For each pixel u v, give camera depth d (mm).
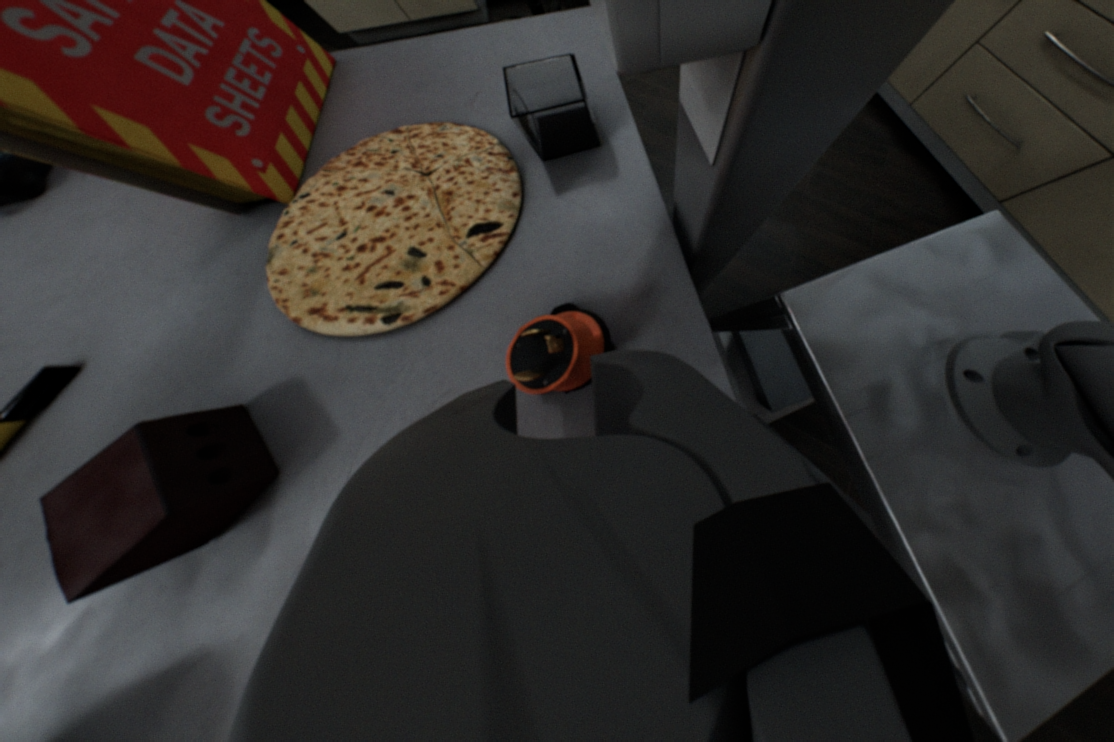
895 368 273
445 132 340
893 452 245
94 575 156
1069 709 663
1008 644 200
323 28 1667
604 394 99
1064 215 909
